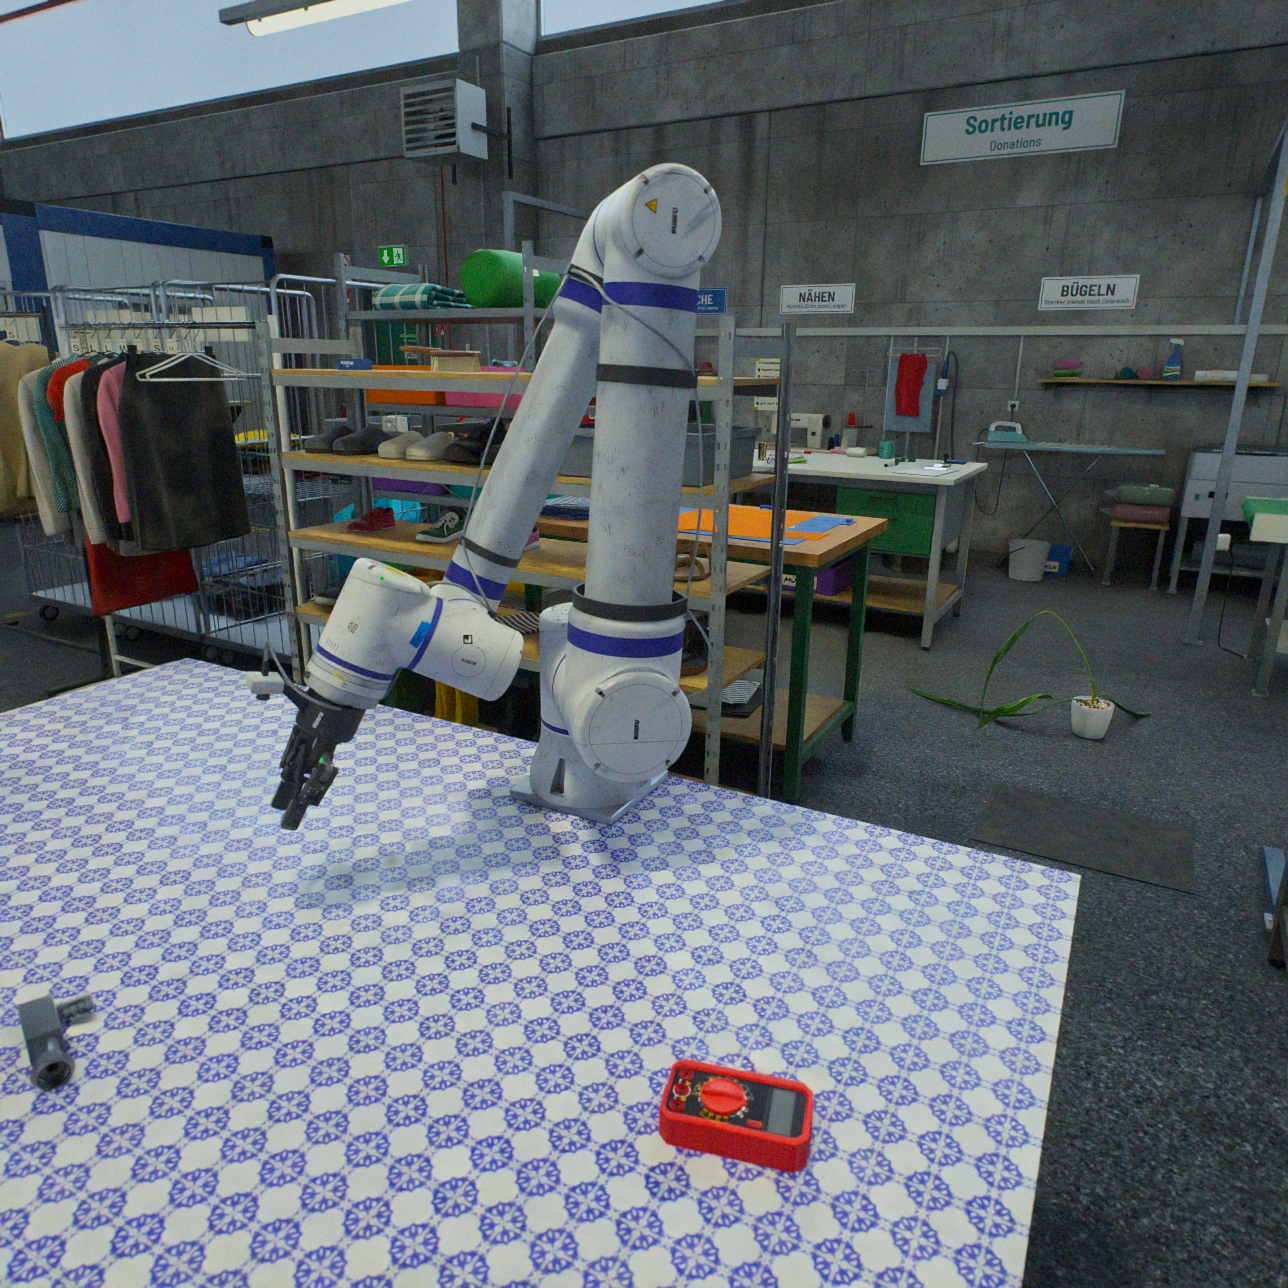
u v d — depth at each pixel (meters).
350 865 1.253
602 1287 0.687
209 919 1.129
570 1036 0.941
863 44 6.614
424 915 1.143
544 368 1.208
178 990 1.002
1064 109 6.137
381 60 8.867
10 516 4.288
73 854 1.272
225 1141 0.810
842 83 6.747
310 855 1.277
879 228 6.901
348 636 1.086
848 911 1.163
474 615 1.160
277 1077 0.883
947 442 7.041
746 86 7.091
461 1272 0.696
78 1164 0.785
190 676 1.985
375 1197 0.758
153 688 1.911
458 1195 0.760
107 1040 0.928
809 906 1.172
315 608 3.075
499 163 7.866
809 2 6.781
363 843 1.310
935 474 4.459
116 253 8.036
